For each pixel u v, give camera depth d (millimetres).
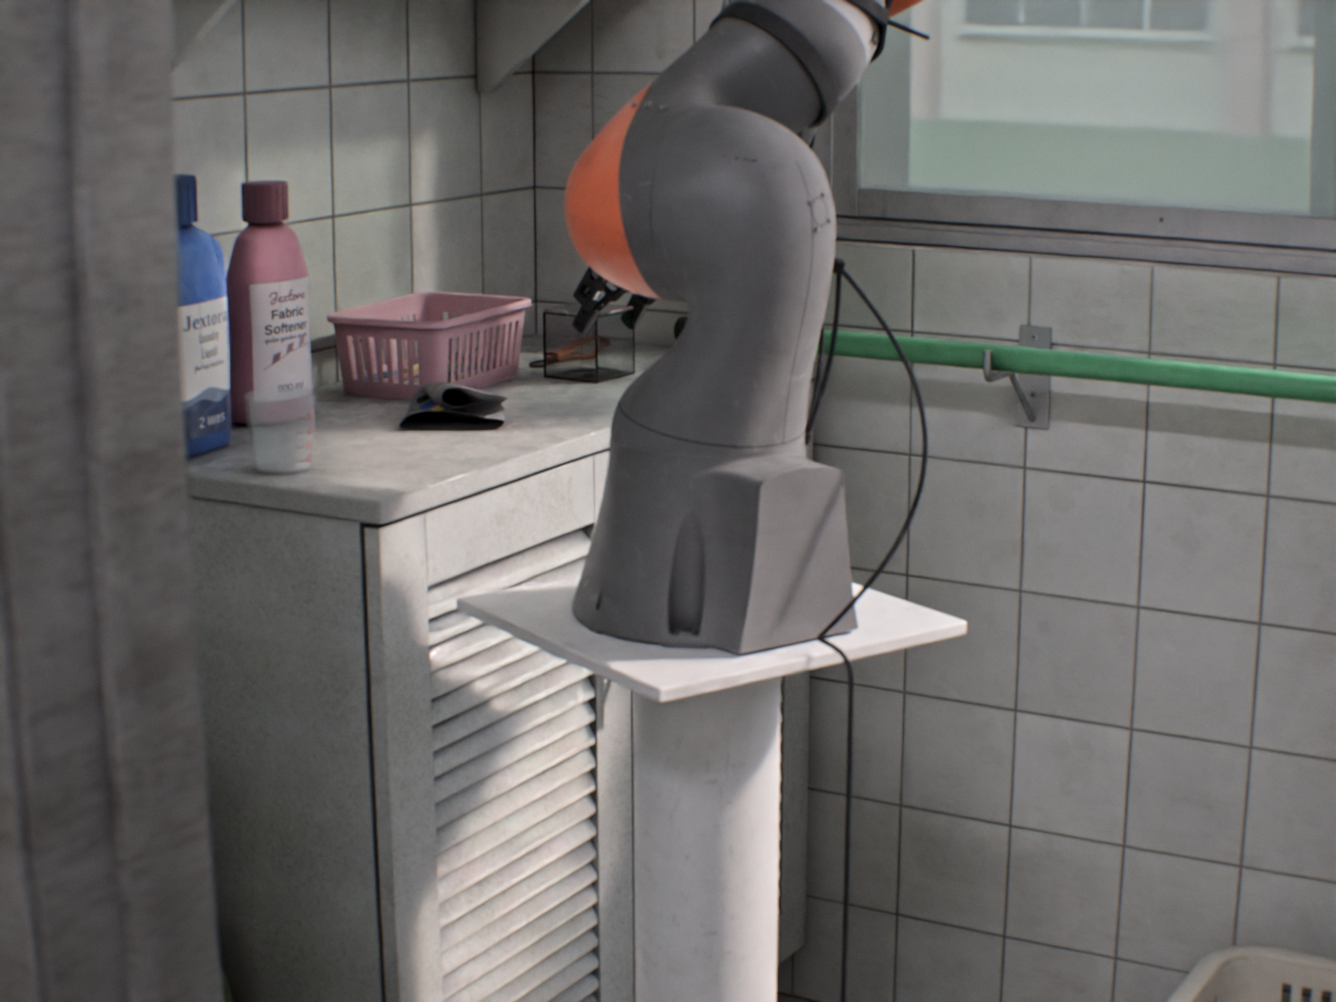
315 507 1989
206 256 2132
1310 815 2491
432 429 2263
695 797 1948
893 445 2677
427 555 2031
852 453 2708
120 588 1082
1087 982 2682
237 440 2220
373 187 2573
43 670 1054
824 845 2839
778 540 1833
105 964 1112
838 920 2851
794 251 1816
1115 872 2634
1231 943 2572
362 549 1980
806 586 1860
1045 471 2583
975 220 2616
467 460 2118
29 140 1005
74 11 1012
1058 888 2678
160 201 1090
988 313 2579
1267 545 2457
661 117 1859
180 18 2093
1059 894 2679
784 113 1952
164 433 1113
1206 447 2473
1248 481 2455
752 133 1822
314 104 2460
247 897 2143
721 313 1827
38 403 1032
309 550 2009
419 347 2403
